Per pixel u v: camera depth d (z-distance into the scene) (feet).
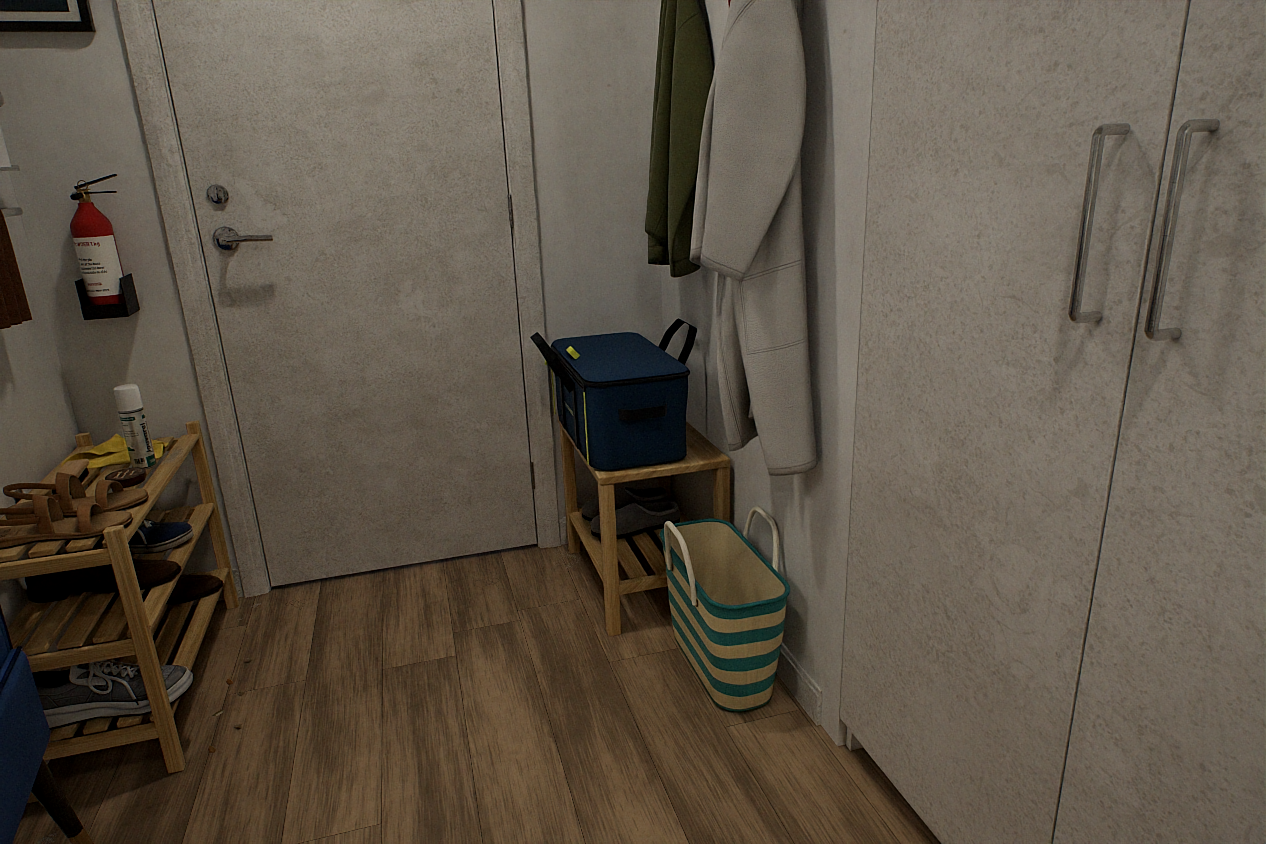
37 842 5.009
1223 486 2.618
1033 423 3.394
